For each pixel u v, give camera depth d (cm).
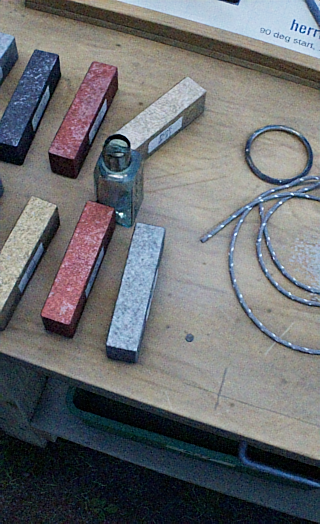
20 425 133.5
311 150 81.5
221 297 74.7
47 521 145.0
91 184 79.4
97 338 72.5
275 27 87.8
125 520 145.8
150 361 71.8
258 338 73.1
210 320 73.7
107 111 83.3
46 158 80.5
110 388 70.6
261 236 77.6
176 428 128.9
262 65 85.3
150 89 84.7
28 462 149.8
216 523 146.1
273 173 80.7
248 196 79.5
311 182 80.5
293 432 69.4
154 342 72.6
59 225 77.0
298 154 81.9
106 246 75.4
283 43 86.8
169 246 76.8
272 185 80.1
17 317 73.1
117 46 87.2
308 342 73.1
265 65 85.1
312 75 83.8
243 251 76.8
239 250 76.9
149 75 85.6
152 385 70.8
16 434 146.2
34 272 74.8
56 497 147.2
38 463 149.9
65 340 72.3
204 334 73.1
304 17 88.7
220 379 71.3
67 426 128.7
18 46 86.8
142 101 84.0
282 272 75.7
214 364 71.9
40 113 81.0
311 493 125.3
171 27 84.6
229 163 81.0
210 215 78.4
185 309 74.0
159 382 71.0
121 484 148.8
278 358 72.3
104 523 145.4
